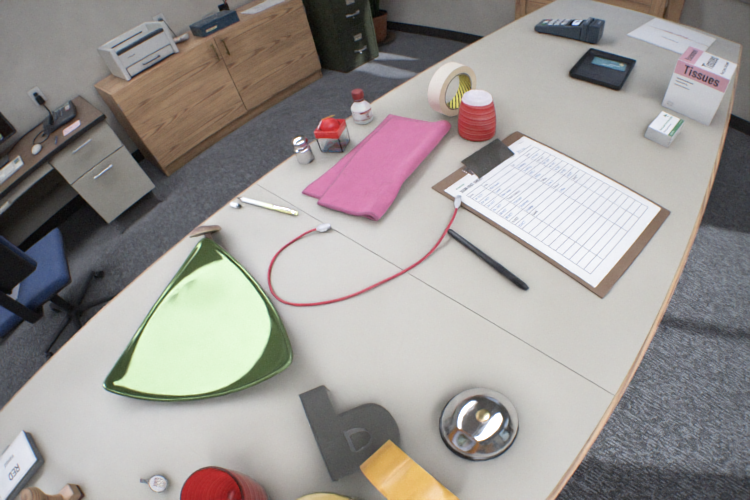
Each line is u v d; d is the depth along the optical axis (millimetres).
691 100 638
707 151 601
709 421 1093
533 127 691
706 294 1388
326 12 2494
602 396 392
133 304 568
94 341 534
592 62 828
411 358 457
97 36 1895
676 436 1094
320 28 2675
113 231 2183
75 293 1912
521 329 458
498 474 362
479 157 630
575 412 387
